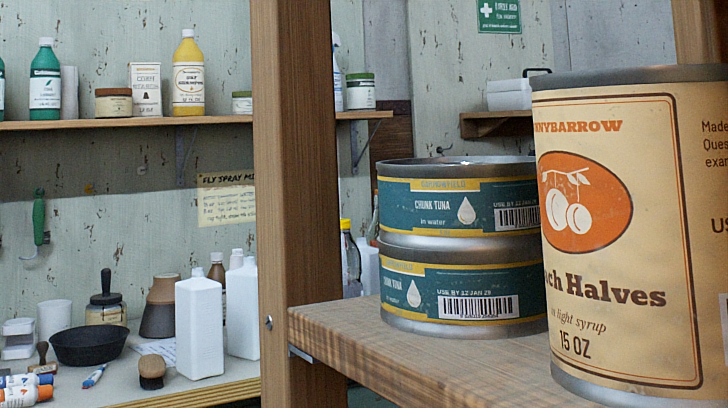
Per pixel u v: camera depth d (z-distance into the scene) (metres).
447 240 0.336
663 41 3.028
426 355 0.308
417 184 0.345
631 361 0.243
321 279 0.411
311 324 0.372
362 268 1.832
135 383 1.478
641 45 2.971
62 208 1.939
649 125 0.247
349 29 2.378
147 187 2.040
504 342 0.322
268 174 0.421
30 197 1.909
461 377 0.280
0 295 1.851
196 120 1.906
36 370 1.527
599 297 0.252
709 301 0.238
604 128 0.254
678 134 0.245
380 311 0.372
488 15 2.629
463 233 0.333
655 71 0.248
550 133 0.273
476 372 0.285
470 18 2.593
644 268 0.243
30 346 1.690
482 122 2.502
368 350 0.323
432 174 0.342
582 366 0.256
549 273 0.276
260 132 0.433
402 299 0.347
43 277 1.899
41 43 1.829
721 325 0.237
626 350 0.244
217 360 1.504
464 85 2.546
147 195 2.038
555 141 0.270
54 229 1.924
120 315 1.791
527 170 0.342
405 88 2.465
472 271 0.331
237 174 2.155
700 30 0.592
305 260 0.408
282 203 0.407
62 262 1.923
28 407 1.369
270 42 0.422
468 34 2.581
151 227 2.031
